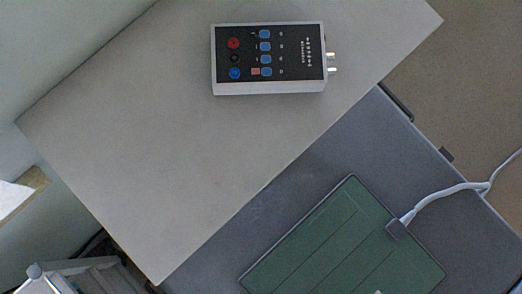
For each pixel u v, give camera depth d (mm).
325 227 1208
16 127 734
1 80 615
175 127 723
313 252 1199
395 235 1192
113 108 723
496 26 1996
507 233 1244
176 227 701
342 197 1222
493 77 1962
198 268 1192
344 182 1230
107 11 673
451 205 1247
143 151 715
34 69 651
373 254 1204
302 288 1184
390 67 753
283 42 707
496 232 1242
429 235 1231
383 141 1263
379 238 1211
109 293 1286
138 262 691
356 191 1228
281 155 725
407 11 769
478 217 1246
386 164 1254
